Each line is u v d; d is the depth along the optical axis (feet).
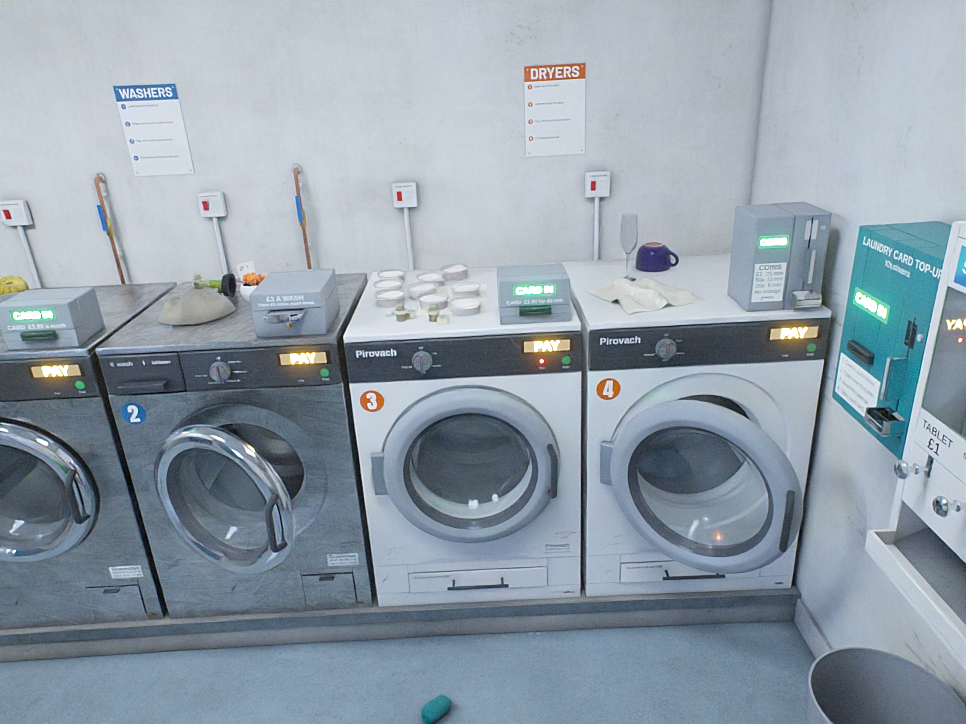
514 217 8.716
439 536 7.388
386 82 8.106
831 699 5.728
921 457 4.162
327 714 7.148
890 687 5.596
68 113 8.204
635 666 7.498
